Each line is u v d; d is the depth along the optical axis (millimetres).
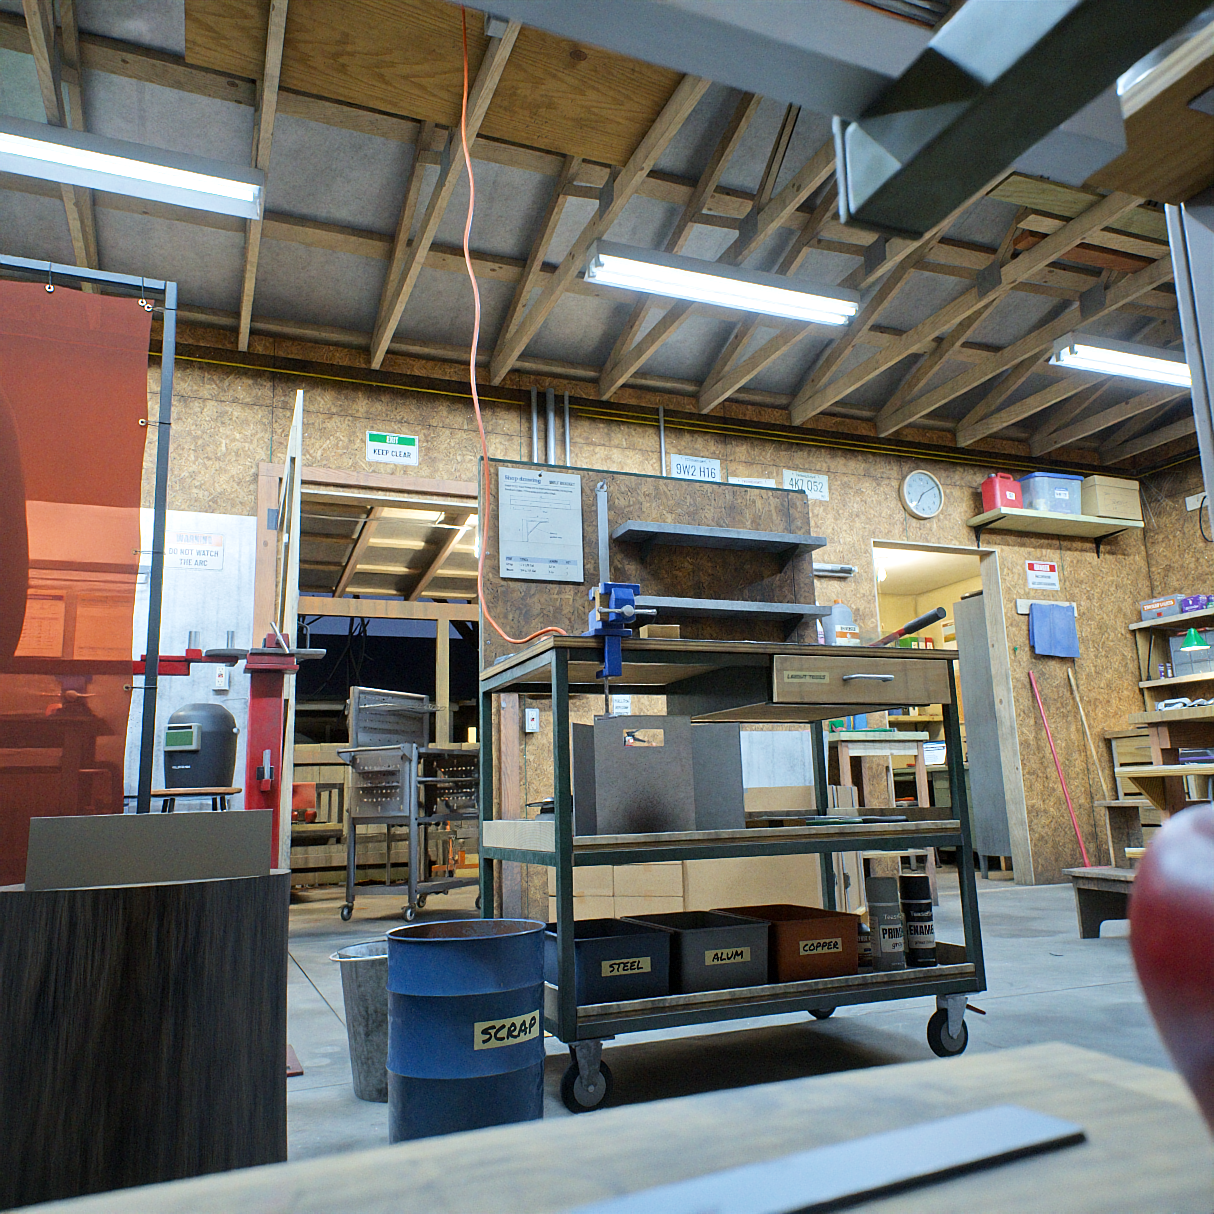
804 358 5638
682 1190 236
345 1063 2241
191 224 4288
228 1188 258
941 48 347
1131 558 6768
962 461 6338
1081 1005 2609
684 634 2591
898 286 5066
